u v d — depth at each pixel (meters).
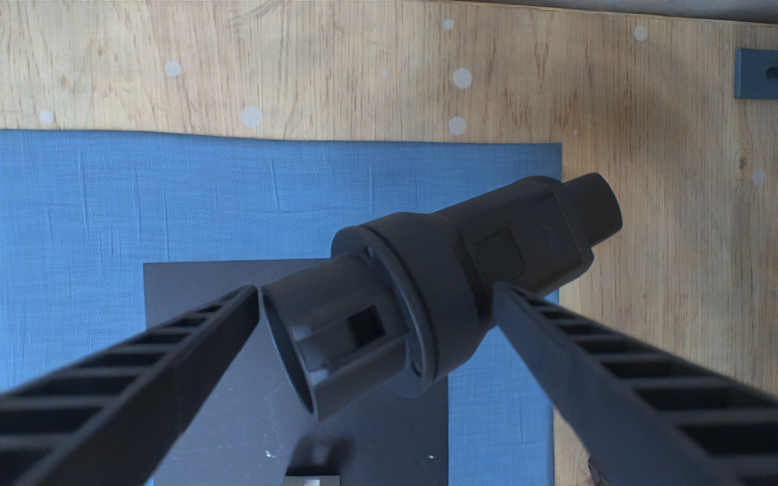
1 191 0.250
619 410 0.070
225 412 0.278
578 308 0.317
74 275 0.259
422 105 0.289
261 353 0.280
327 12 0.276
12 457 0.056
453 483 0.308
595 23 0.306
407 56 0.286
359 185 0.284
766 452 0.063
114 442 0.064
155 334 0.096
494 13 0.294
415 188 0.290
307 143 0.277
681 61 0.319
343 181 0.282
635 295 0.324
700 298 0.334
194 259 0.270
